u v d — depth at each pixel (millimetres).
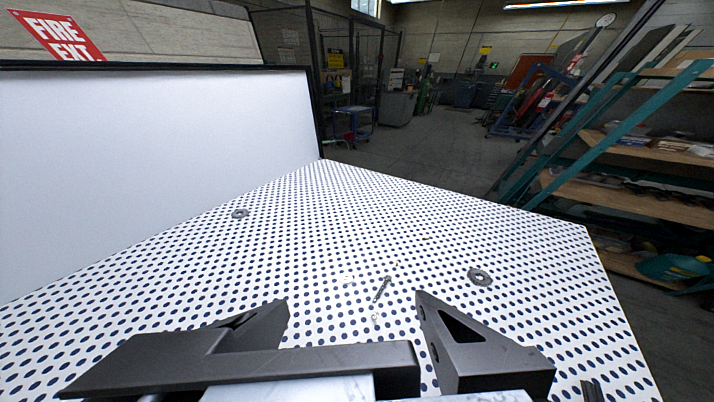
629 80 950
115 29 546
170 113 533
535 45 5392
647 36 1028
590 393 344
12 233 416
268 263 565
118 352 54
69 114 405
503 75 6123
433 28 6105
